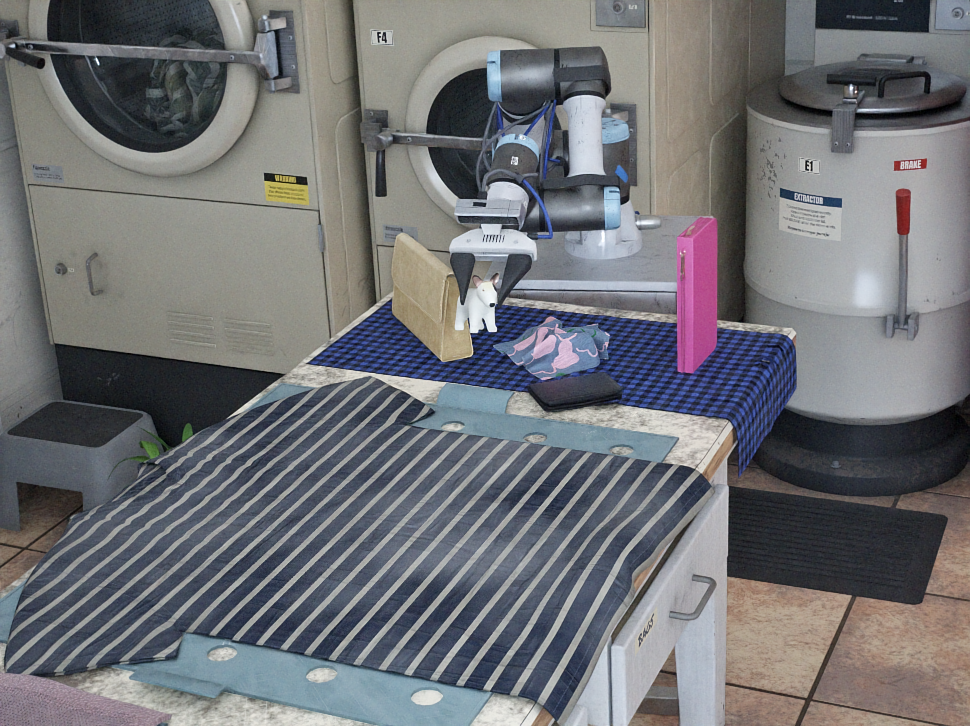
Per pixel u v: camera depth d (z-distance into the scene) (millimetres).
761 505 3810
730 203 3945
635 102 3364
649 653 2060
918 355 3701
